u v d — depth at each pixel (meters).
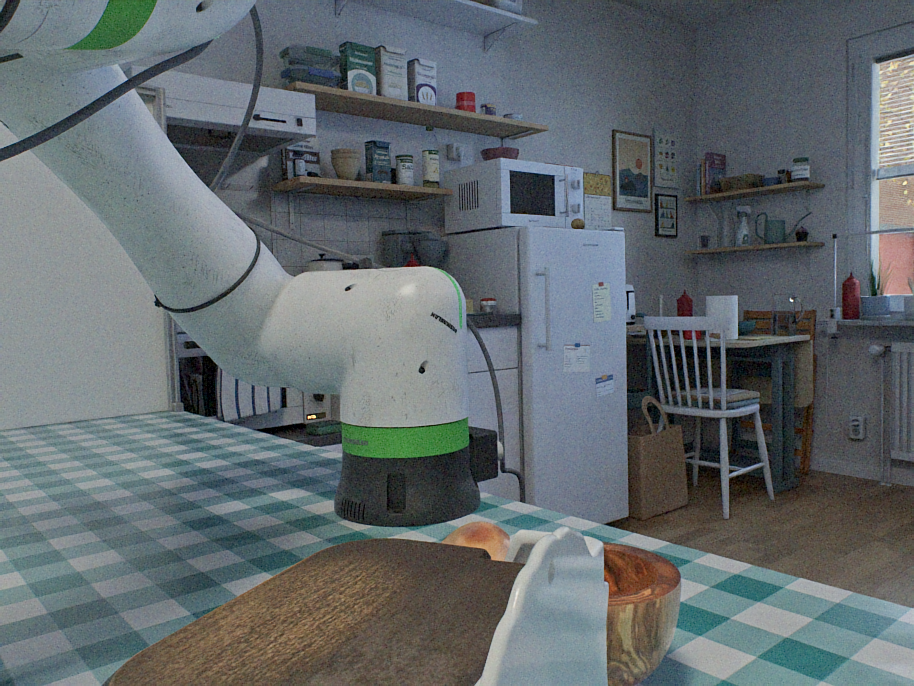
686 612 0.506
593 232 2.863
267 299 0.768
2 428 1.356
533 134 3.533
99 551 0.666
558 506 2.785
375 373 0.718
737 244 4.042
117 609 0.537
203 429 1.304
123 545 0.681
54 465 1.038
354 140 2.926
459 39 3.238
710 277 4.345
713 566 0.589
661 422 3.384
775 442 3.494
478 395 2.601
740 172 4.158
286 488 0.874
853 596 0.525
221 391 2.103
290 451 1.090
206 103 2.154
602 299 2.906
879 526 2.967
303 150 2.698
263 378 0.810
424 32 3.121
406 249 2.896
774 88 3.977
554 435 2.761
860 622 0.484
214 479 0.929
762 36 4.012
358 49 2.738
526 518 0.730
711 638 0.467
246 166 2.647
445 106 3.201
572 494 2.832
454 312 0.740
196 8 0.451
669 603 0.386
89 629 0.505
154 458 1.067
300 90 2.555
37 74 0.556
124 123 0.616
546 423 2.732
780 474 3.499
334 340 0.735
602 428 2.930
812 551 2.706
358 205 2.935
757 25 4.031
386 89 2.823
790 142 3.925
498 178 2.788
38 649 0.477
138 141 0.630
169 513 0.782
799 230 3.828
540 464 2.719
